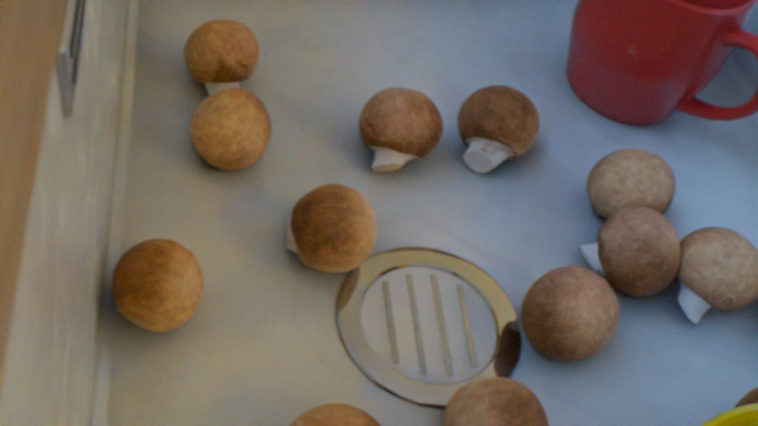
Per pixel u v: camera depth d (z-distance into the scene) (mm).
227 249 390
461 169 402
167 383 354
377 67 450
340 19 476
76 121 259
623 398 323
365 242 349
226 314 370
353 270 373
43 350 208
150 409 348
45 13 133
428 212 389
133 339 368
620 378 328
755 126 399
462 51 451
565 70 435
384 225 388
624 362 332
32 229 186
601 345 314
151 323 347
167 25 488
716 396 317
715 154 391
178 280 340
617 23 366
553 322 315
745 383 318
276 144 424
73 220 260
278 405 342
